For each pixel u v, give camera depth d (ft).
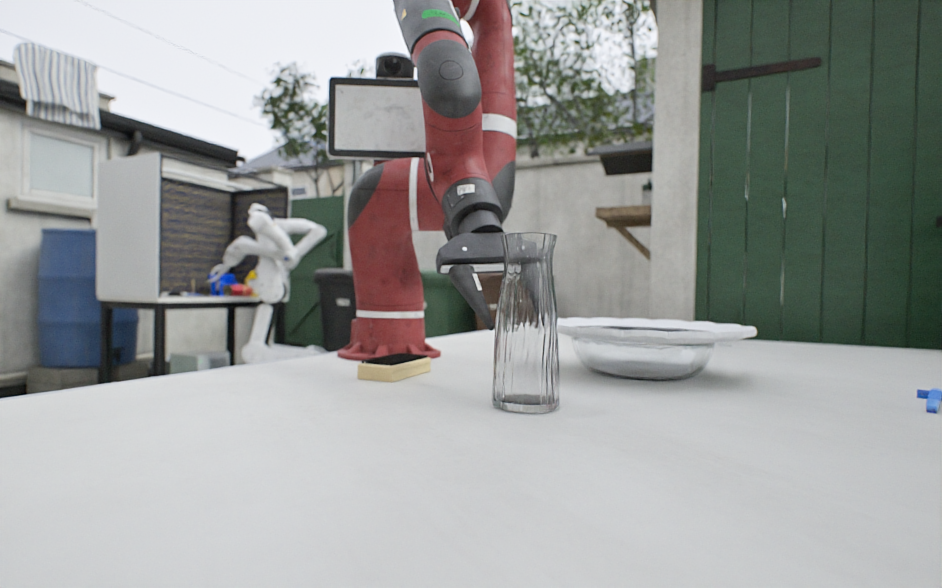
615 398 2.151
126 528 0.919
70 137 12.505
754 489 1.165
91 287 11.161
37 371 11.211
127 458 1.289
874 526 0.988
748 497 1.118
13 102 11.199
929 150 5.204
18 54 7.843
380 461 1.304
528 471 1.253
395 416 1.771
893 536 0.947
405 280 3.244
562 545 0.889
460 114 2.217
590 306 12.336
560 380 2.568
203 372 2.593
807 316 5.669
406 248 3.246
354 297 12.237
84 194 12.853
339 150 3.293
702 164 6.126
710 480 1.216
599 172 12.225
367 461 1.302
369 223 3.055
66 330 10.995
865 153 5.435
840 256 5.535
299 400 1.992
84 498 1.043
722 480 1.218
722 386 2.489
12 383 11.484
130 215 9.780
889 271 5.350
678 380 2.639
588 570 0.810
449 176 2.398
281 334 12.181
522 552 0.862
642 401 2.102
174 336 14.850
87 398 1.953
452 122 2.251
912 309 5.270
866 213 5.434
